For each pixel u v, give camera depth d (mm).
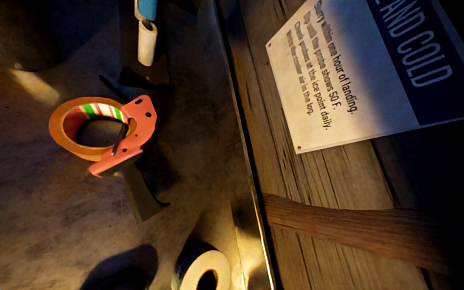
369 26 212
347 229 240
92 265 207
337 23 244
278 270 375
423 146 180
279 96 348
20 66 209
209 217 327
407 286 196
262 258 281
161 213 275
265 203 388
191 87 395
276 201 364
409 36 183
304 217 300
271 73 364
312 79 281
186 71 399
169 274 257
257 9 392
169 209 284
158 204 236
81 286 197
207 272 283
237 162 333
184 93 376
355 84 229
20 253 176
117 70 296
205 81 431
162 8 408
